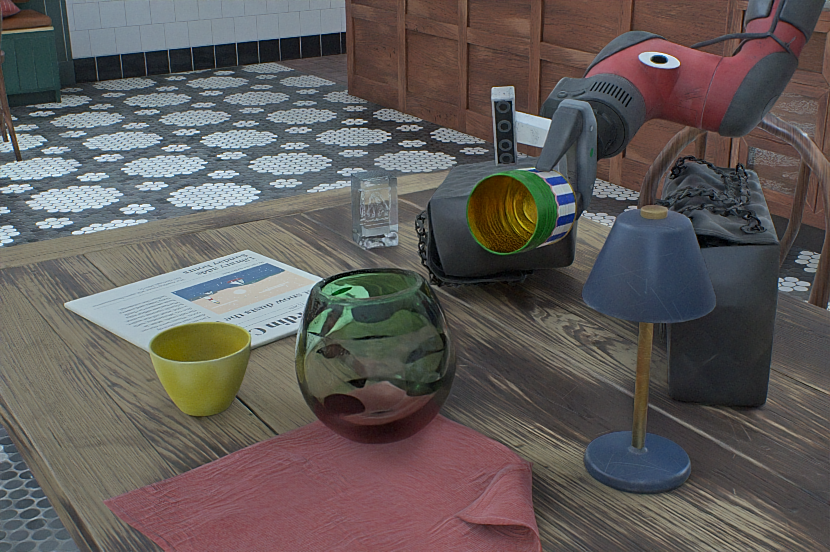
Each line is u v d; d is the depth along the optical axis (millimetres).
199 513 952
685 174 1268
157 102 6213
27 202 4448
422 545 905
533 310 1366
